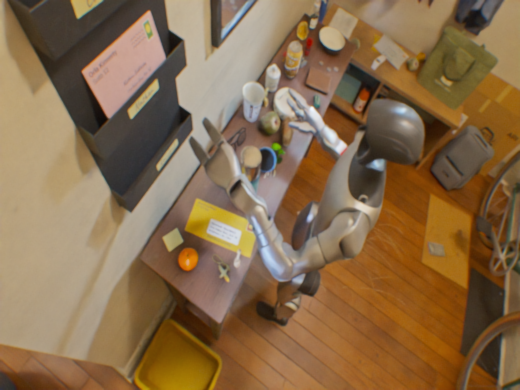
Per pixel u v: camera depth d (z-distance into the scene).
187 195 1.031
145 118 0.727
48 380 1.417
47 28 0.381
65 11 0.393
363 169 0.744
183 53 0.683
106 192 0.710
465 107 2.173
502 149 2.223
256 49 1.240
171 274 0.919
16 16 0.382
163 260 0.932
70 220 0.636
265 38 1.285
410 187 2.233
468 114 2.188
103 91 0.550
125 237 0.883
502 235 2.202
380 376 1.674
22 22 0.384
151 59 0.627
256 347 1.625
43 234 0.582
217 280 0.936
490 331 1.576
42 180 0.527
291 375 1.600
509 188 2.352
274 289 1.765
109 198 0.731
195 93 0.912
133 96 0.586
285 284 1.143
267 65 1.474
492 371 1.785
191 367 1.534
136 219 0.899
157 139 0.817
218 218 1.015
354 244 0.717
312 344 1.680
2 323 0.580
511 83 1.970
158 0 0.603
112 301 0.980
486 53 1.753
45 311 0.685
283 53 1.392
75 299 0.777
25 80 0.429
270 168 1.098
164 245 0.951
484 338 1.595
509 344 1.822
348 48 1.484
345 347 1.703
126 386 1.459
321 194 2.078
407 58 2.085
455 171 2.125
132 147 0.728
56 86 0.475
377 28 2.199
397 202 2.160
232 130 1.171
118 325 1.108
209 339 1.602
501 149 2.226
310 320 1.730
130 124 0.613
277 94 1.235
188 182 1.158
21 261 0.559
